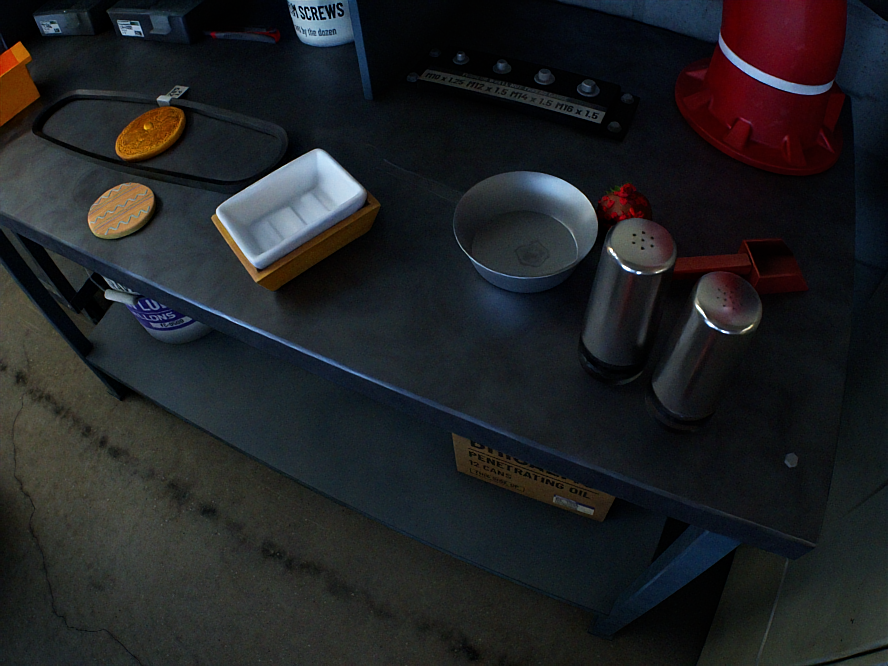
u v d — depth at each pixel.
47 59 0.858
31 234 0.639
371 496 1.159
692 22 0.717
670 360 0.395
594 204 0.570
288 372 1.312
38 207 0.636
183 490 1.388
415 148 0.624
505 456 1.026
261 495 1.377
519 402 0.469
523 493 1.136
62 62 0.838
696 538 0.576
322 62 0.728
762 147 0.593
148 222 0.599
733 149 0.592
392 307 0.521
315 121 0.661
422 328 0.508
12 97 0.746
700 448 0.439
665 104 0.649
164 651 1.177
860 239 0.841
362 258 0.551
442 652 1.175
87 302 1.499
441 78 0.666
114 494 1.385
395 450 1.207
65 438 1.472
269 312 0.526
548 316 0.507
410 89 0.681
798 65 0.509
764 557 0.972
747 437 0.440
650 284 0.372
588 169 0.596
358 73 0.707
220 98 0.706
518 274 0.528
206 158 0.644
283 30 0.785
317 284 0.539
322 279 0.541
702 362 0.367
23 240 1.229
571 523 1.109
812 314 0.493
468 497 1.149
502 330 0.503
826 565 0.687
